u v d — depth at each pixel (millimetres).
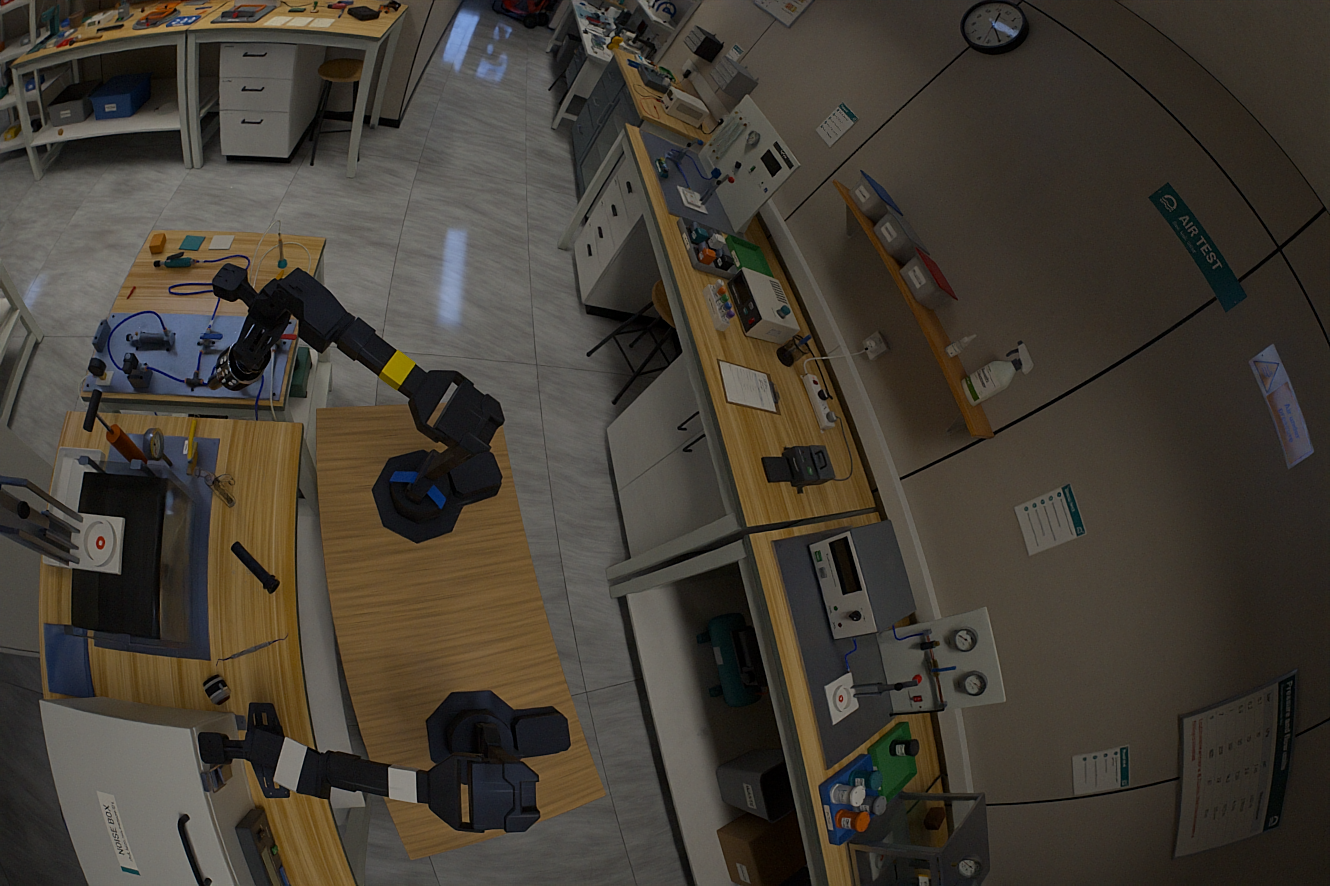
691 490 1559
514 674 855
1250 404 504
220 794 311
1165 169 635
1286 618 311
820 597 1208
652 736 1627
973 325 1292
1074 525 977
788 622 1122
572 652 1640
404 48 1824
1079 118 843
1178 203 626
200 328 680
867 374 1661
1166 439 745
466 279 2135
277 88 1298
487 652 848
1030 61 926
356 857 548
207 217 1372
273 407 756
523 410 2006
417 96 2555
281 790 355
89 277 867
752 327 1541
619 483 1984
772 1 1980
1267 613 377
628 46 2970
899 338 1541
